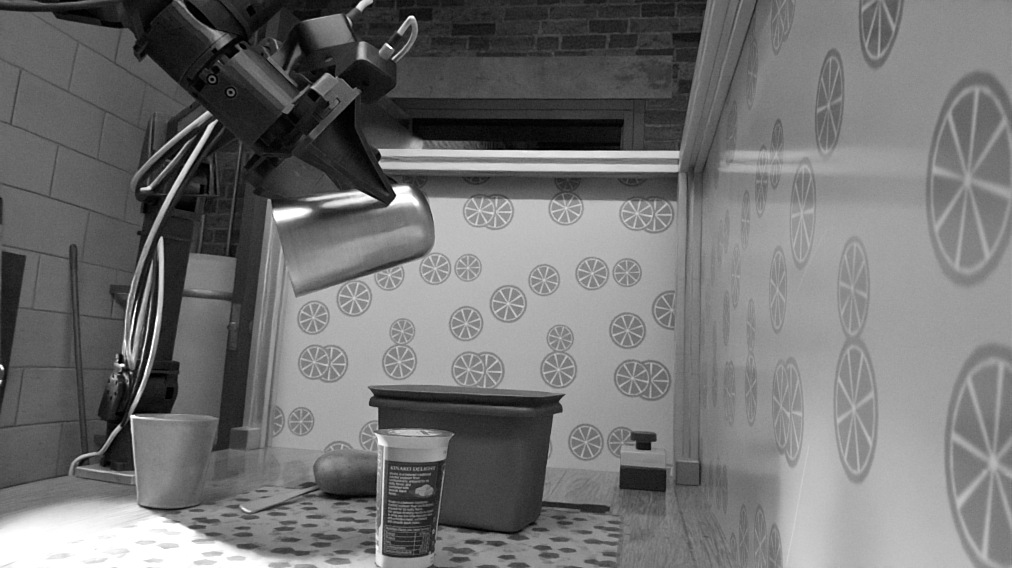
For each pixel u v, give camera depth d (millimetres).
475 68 3183
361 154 501
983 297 186
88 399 2522
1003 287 175
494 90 3155
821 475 353
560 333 1186
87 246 2511
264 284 1234
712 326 920
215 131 811
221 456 1069
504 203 1238
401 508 556
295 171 554
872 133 289
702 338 1065
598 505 857
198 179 866
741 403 642
